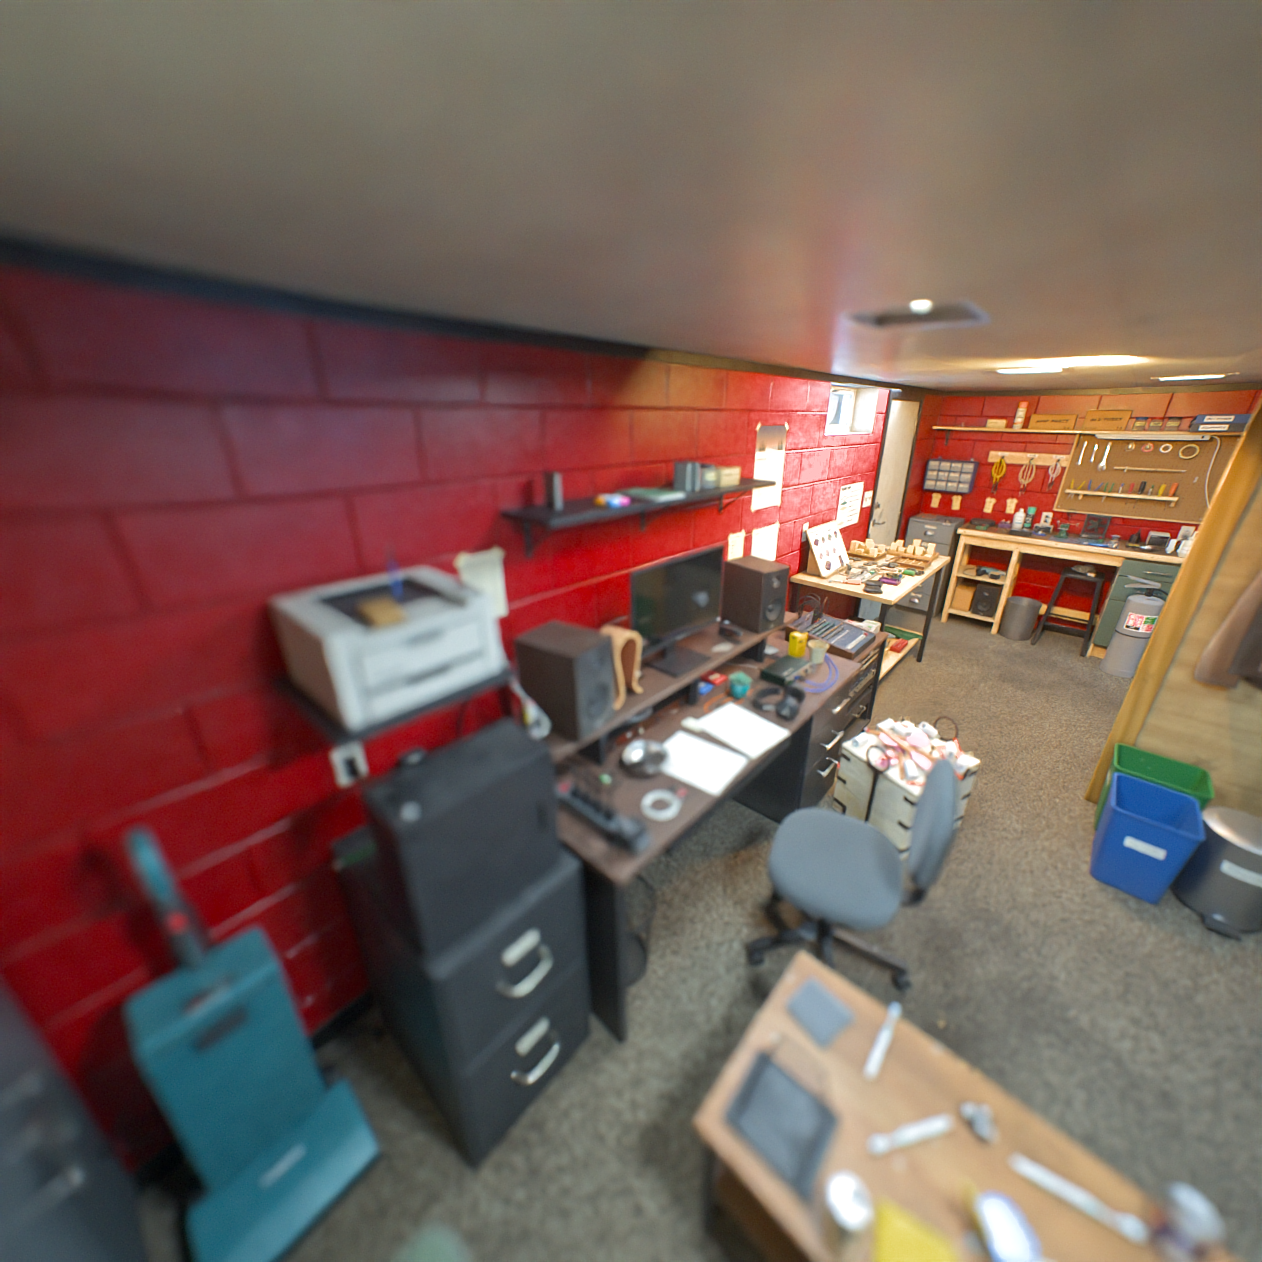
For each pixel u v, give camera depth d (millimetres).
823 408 3099
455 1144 1426
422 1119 1472
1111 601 4158
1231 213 630
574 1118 1475
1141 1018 1774
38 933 1087
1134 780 2312
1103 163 499
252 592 1186
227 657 1183
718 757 1790
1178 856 2056
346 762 1424
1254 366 2526
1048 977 1877
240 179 571
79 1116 1149
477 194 571
